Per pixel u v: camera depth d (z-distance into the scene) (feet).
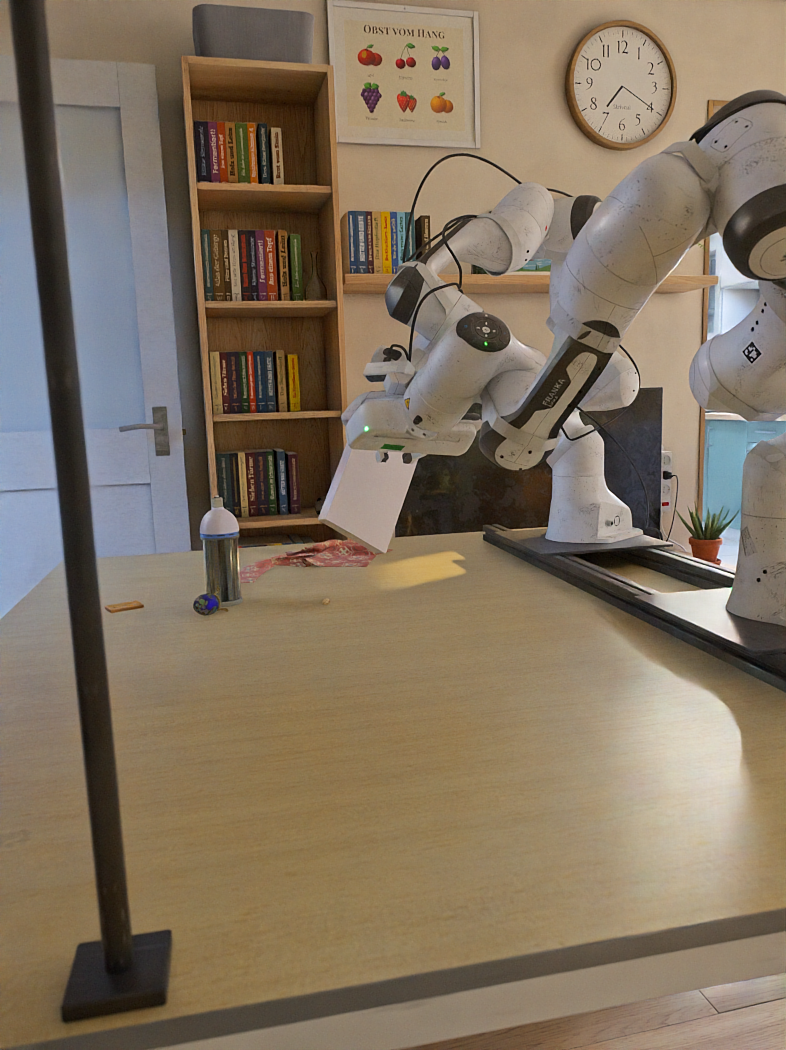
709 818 2.243
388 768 2.616
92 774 1.577
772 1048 4.350
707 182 2.700
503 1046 4.425
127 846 2.200
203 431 8.647
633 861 2.049
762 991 4.762
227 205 8.076
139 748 2.836
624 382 5.401
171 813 2.372
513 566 5.690
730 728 2.836
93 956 1.701
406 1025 1.723
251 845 2.184
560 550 5.415
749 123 2.685
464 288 8.697
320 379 8.801
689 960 1.853
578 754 2.671
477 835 2.196
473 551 6.302
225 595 4.820
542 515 8.981
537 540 5.822
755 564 3.626
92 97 7.491
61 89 7.421
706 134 2.806
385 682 3.420
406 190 8.795
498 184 9.028
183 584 5.467
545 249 5.244
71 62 7.409
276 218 8.452
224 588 4.958
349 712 3.101
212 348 8.485
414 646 3.909
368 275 8.114
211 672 3.626
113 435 7.960
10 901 1.969
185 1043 1.591
